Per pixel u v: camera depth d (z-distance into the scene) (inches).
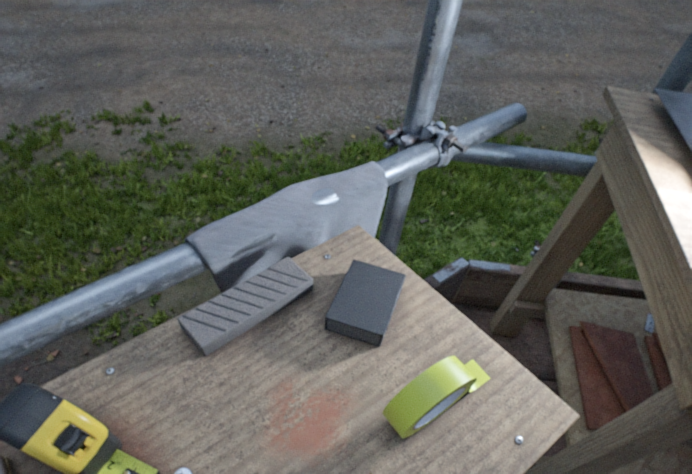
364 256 24.36
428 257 188.13
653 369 42.10
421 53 28.69
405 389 16.28
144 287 22.84
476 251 190.48
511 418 19.18
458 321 22.13
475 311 55.41
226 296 20.89
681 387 21.25
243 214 25.03
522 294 46.44
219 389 19.04
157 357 19.75
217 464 17.13
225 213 193.26
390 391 19.55
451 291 51.26
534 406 19.60
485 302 55.38
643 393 39.70
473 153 37.23
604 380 40.76
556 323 44.90
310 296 22.41
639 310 46.70
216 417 18.29
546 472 34.42
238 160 216.89
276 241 27.10
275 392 19.14
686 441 37.80
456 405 19.37
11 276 165.68
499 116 35.44
